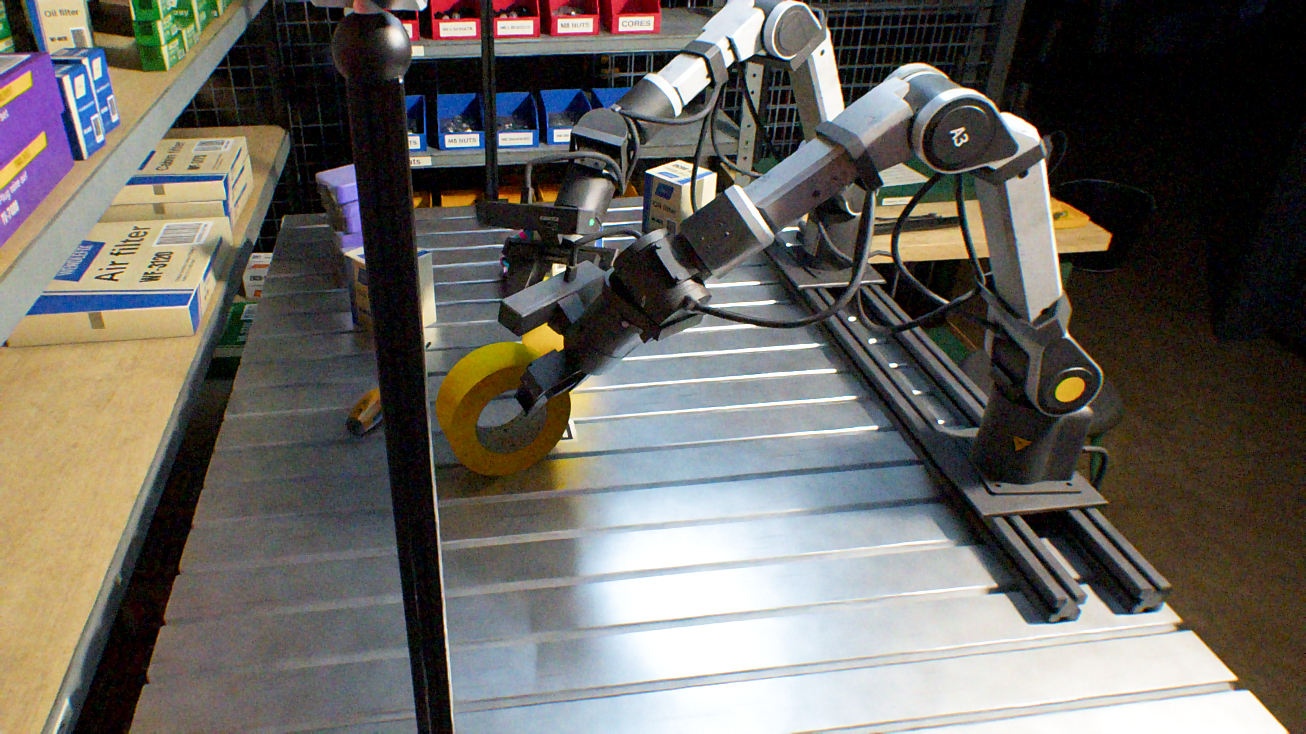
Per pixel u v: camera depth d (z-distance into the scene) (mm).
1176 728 696
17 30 1320
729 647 763
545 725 700
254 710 712
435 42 1897
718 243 733
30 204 851
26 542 958
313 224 1532
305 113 4532
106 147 1017
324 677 739
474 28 1911
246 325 1980
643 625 788
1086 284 3331
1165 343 2968
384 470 972
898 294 3268
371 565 847
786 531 885
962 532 883
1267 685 1821
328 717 707
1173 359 2883
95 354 1285
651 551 861
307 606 809
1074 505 862
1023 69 4584
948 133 680
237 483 955
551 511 910
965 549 863
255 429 1031
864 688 728
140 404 1177
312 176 3601
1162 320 3099
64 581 910
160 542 1285
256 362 1162
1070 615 782
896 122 693
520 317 828
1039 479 882
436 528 419
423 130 2098
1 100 803
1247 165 4411
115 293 1337
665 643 767
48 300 1319
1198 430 2558
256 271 2152
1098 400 1879
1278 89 5568
